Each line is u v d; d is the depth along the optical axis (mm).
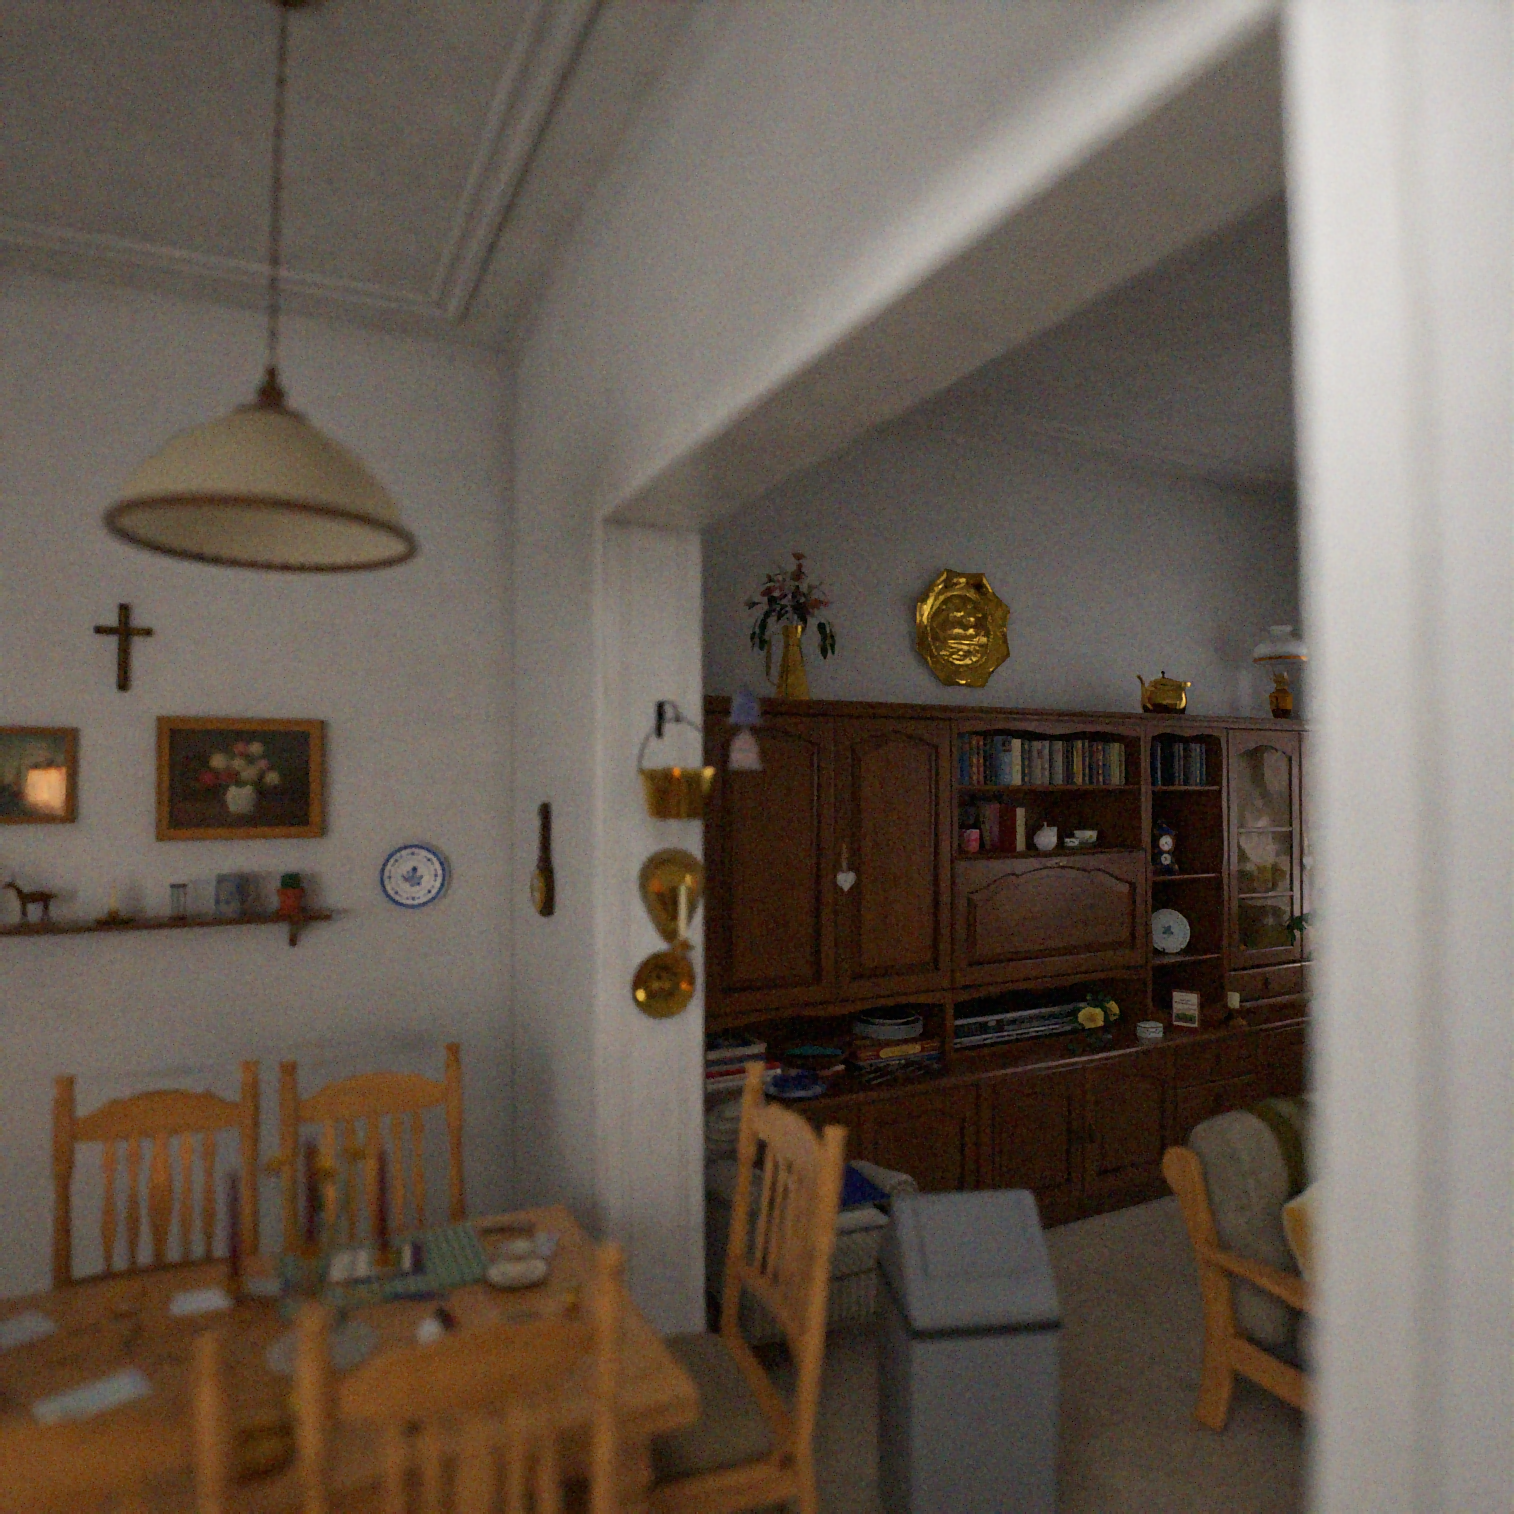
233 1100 3259
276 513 2093
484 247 2909
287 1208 2496
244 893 3197
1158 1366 3083
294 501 1669
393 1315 2011
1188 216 1227
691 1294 2726
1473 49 729
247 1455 1562
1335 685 822
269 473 1679
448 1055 2735
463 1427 1395
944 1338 2194
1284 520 5627
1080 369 3843
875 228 1486
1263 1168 2757
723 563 4080
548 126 2392
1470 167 734
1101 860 4419
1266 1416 2815
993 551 4694
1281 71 966
